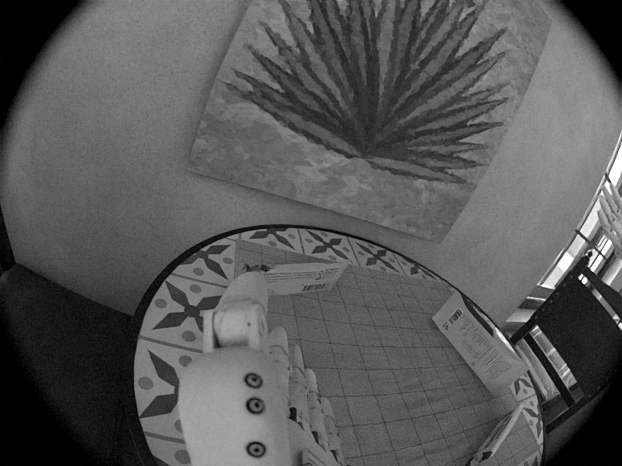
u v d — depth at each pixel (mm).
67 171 456
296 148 507
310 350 329
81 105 397
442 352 409
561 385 628
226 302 81
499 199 701
